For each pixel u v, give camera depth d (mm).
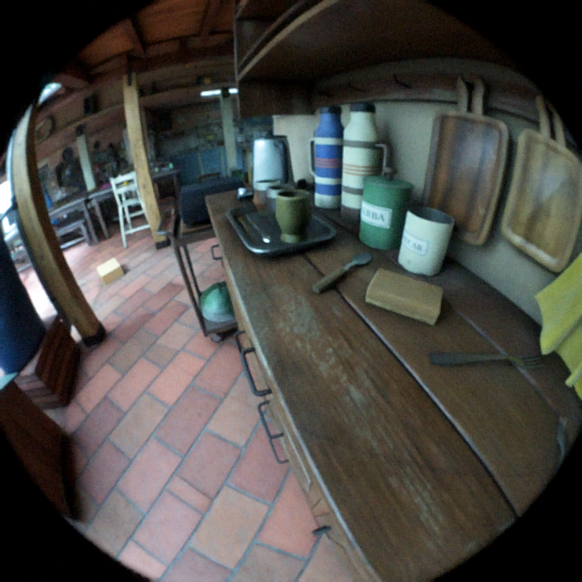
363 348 288
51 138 2488
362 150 493
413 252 397
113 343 1454
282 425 472
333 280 388
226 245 531
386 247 486
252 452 935
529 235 253
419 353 274
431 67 310
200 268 2216
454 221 390
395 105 457
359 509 145
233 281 419
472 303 341
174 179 3164
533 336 265
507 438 162
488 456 154
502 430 172
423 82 339
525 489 98
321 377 259
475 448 168
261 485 812
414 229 378
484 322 304
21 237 840
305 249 499
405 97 402
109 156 4723
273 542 605
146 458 860
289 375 263
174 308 1756
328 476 172
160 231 978
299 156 1034
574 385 161
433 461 168
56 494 416
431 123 392
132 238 3037
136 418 1027
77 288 1267
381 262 450
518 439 155
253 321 335
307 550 572
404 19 158
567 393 165
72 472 668
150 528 575
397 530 122
